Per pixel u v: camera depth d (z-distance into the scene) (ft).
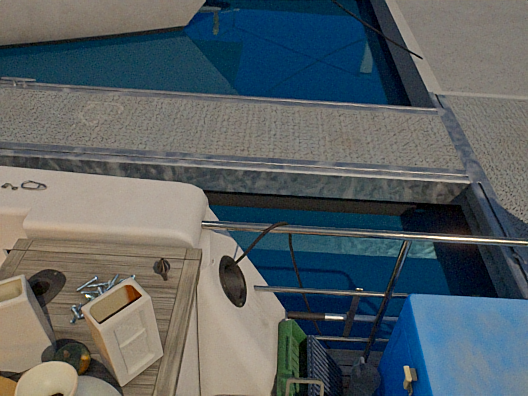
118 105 10.731
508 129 10.950
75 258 3.764
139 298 2.676
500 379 4.017
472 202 9.157
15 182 4.237
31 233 3.913
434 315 4.489
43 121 10.037
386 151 9.941
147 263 3.769
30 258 3.736
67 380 2.075
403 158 9.778
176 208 4.109
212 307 4.135
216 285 4.159
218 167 9.213
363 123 10.767
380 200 9.921
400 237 4.292
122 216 3.982
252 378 4.598
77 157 9.151
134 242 3.960
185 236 3.929
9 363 2.897
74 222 3.895
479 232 8.780
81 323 3.312
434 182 9.334
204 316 4.178
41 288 3.588
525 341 4.326
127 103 10.832
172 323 3.356
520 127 11.054
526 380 4.025
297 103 11.300
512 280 7.516
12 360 2.893
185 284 3.630
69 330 3.265
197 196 4.324
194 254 3.873
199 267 3.787
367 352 5.716
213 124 10.351
